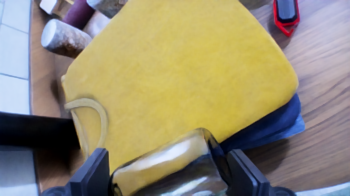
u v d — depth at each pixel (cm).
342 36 20.6
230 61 20.8
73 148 37.9
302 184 20.6
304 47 22.7
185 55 24.4
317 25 22.2
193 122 21.6
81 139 32.7
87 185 8.3
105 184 11.1
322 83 21.2
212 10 23.3
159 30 27.0
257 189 8.6
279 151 22.4
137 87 27.7
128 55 29.5
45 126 32.0
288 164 21.7
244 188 9.6
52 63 50.6
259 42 19.5
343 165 18.8
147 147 24.4
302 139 21.4
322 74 21.3
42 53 49.0
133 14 29.6
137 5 29.3
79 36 41.1
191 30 24.4
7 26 43.9
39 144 31.1
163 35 26.6
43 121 32.2
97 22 44.8
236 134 20.8
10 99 37.8
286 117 18.6
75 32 40.3
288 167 21.6
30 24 50.1
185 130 21.9
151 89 26.2
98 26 44.3
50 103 45.0
